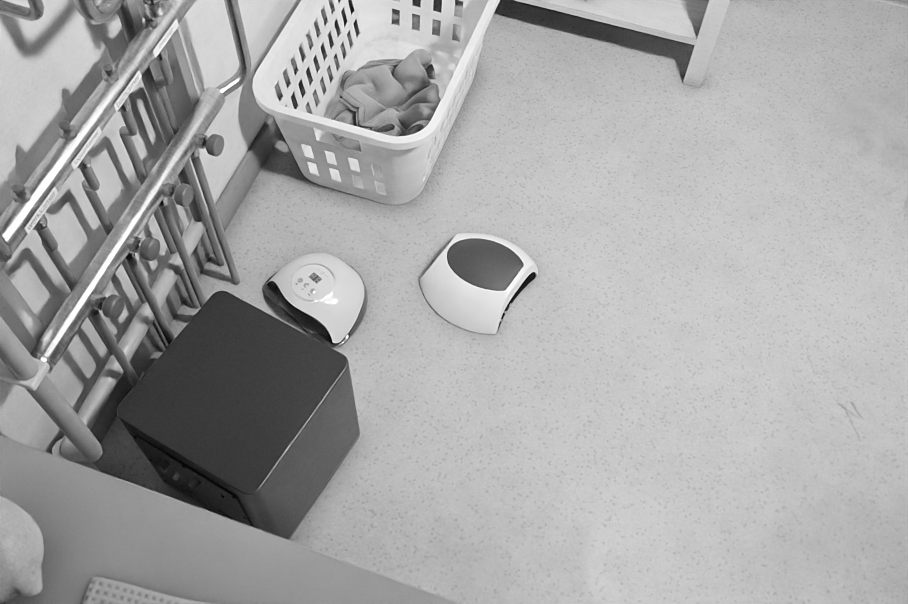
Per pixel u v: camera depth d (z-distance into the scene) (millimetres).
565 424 1747
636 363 1817
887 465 1712
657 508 1665
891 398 1784
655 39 2285
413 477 1689
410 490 1676
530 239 1968
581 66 2234
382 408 1760
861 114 2164
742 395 1783
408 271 1922
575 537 1635
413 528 1640
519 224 1988
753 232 1984
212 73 1733
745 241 1972
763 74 2227
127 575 695
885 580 1603
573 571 1604
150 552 704
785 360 1824
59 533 711
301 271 1824
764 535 1641
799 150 2105
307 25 1965
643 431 1742
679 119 2149
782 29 2309
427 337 1841
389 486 1680
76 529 713
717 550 1626
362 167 1897
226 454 1387
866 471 1706
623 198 2028
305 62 1993
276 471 1389
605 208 2013
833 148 2109
